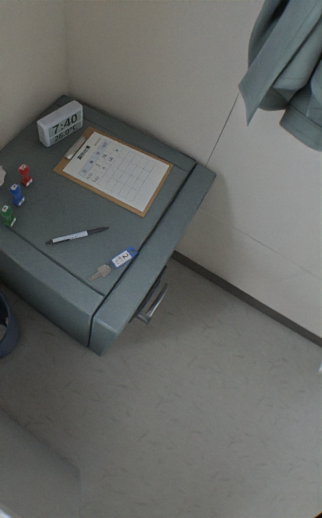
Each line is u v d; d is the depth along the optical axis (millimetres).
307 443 752
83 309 582
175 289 1185
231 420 876
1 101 737
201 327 1091
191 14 559
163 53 664
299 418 826
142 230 672
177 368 1012
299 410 845
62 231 679
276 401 887
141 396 965
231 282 1102
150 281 611
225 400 923
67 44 826
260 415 867
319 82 331
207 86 649
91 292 600
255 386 936
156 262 633
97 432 901
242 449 802
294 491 629
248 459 773
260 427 840
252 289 1042
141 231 671
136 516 699
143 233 668
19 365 1048
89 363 1045
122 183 738
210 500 699
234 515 634
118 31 697
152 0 589
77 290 604
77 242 663
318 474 643
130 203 706
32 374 1028
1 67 679
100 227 671
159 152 792
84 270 627
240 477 735
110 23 694
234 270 1039
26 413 947
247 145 680
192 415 907
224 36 546
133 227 677
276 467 725
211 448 825
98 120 864
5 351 977
